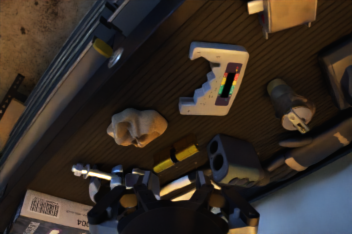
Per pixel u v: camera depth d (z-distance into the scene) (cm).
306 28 25.9
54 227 45.9
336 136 37.2
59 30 106.1
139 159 40.9
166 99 32.1
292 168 43.7
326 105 35.5
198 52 25.4
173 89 30.8
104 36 39.6
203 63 28.4
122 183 39.9
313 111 27.9
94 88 31.0
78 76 35.8
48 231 47.3
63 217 46.3
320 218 47.9
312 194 51.6
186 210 14.3
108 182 45.4
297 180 50.8
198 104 30.8
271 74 30.3
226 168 33.4
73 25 105.2
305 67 29.8
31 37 106.7
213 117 35.2
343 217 44.7
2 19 98.7
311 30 26.1
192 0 22.2
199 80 30.2
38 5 96.6
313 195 51.3
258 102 33.8
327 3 23.7
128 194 22.6
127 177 39.9
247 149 38.0
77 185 45.4
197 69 28.9
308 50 28.1
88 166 38.3
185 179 44.7
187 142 36.6
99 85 28.8
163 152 39.0
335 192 48.1
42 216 43.7
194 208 17.7
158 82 29.9
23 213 41.7
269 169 43.5
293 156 40.9
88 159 39.9
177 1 23.0
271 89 30.5
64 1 97.0
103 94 29.4
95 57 33.8
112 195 21.3
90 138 36.1
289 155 41.1
